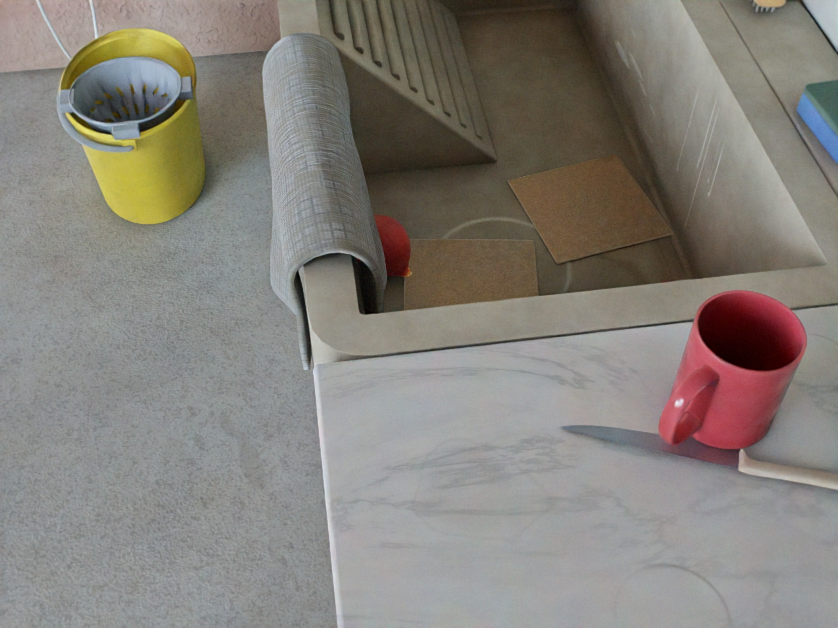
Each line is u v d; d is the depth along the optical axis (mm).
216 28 2498
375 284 946
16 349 1933
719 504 747
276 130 1027
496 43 1561
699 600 698
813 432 789
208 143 2331
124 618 1583
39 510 1707
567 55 1541
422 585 704
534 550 722
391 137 1318
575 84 1494
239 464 1768
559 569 713
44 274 2061
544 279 1239
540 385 818
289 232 923
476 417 797
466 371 827
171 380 1886
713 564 716
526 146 1402
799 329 734
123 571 1635
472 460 771
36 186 2233
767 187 1012
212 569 1638
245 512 1706
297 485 1741
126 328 1968
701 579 708
